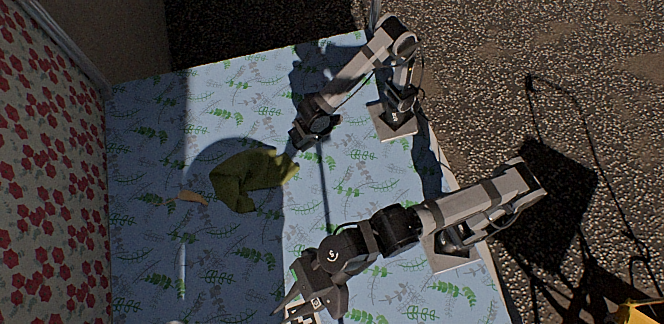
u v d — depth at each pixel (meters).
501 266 1.931
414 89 1.048
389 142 1.204
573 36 2.628
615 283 1.896
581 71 2.489
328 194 1.125
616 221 2.039
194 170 1.157
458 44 2.586
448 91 2.412
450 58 2.531
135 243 1.057
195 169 1.158
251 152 1.147
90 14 1.471
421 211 0.579
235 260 1.038
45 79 0.973
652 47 2.588
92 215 1.017
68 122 1.018
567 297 1.866
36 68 0.947
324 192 1.127
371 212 1.101
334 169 1.161
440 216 0.585
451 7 2.741
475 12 2.720
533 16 2.706
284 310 0.982
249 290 1.004
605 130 2.291
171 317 0.974
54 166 0.906
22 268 0.727
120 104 1.261
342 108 1.259
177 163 1.167
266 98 1.275
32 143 0.851
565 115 2.337
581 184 2.133
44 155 0.880
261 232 1.073
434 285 1.012
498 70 2.489
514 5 2.753
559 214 2.055
